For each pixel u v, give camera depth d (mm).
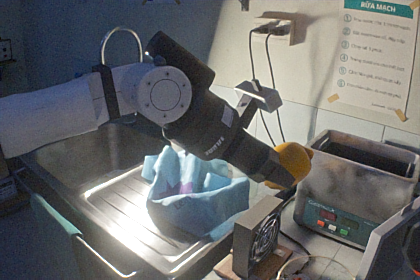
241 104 481
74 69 1718
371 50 760
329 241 748
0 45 1829
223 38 1040
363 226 676
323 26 822
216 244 719
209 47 1087
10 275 1512
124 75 422
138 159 1368
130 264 728
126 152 1413
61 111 342
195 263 669
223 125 430
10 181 1998
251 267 626
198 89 426
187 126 410
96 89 408
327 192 712
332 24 804
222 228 771
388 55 735
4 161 325
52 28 1774
